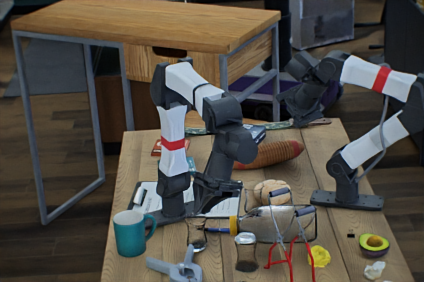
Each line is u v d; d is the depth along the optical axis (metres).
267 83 4.841
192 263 2.008
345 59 2.154
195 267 1.993
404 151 4.471
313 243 2.125
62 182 4.339
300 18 5.996
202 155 2.644
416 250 3.565
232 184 1.895
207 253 2.107
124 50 3.299
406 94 2.071
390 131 2.138
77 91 5.566
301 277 1.987
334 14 6.122
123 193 2.432
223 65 3.107
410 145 4.536
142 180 2.503
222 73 3.124
